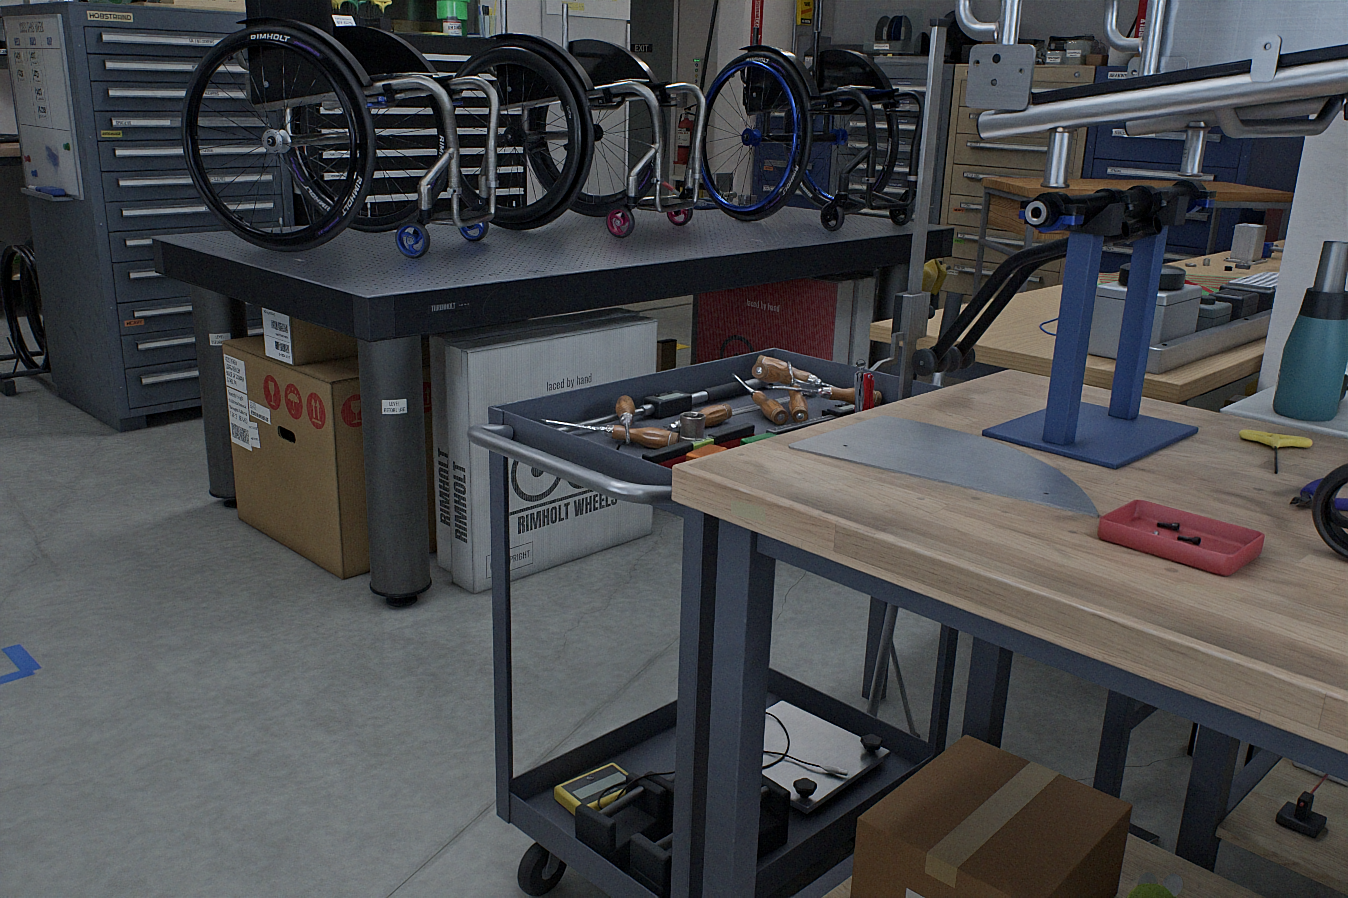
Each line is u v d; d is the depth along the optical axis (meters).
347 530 3.132
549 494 3.203
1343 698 0.860
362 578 3.176
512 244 3.485
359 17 4.558
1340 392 1.595
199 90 3.120
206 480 3.894
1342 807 1.883
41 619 2.888
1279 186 5.329
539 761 2.348
